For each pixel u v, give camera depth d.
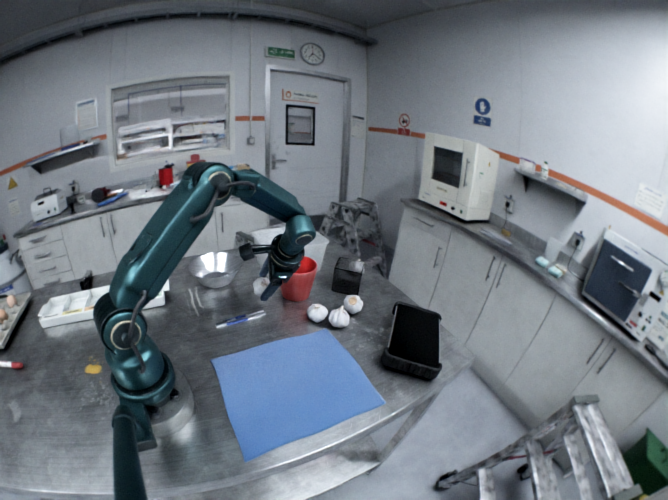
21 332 0.560
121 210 1.803
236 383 0.496
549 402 0.774
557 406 0.711
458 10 0.917
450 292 1.599
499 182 1.429
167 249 0.314
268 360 0.550
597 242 0.689
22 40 0.876
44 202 1.592
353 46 2.135
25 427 0.318
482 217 1.520
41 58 1.123
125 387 0.346
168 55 1.703
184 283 0.816
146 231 0.330
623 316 0.370
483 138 1.425
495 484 0.721
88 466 0.299
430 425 1.178
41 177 1.794
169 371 0.395
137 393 0.349
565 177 0.831
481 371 1.397
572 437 0.406
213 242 2.230
